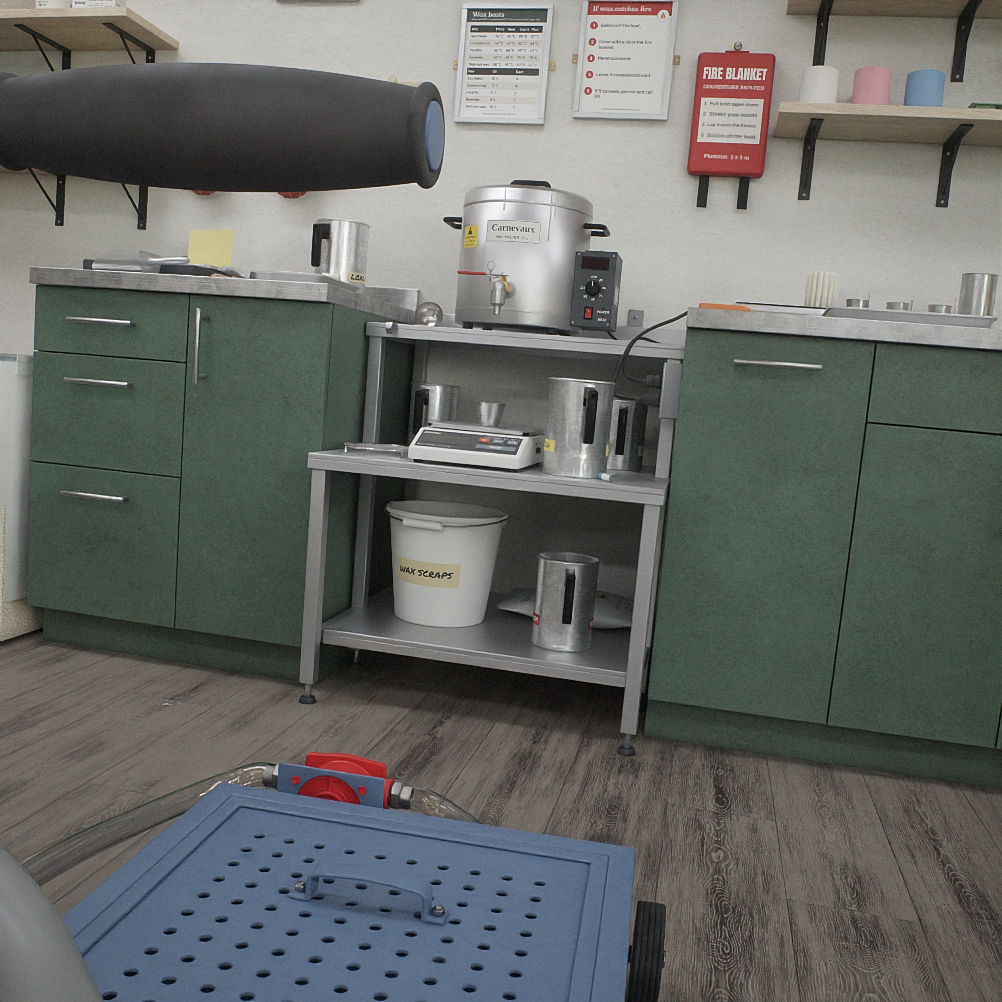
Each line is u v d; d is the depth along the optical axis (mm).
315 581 2058
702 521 1940
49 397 2236
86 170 274
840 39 2358
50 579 2285
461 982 867
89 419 2219
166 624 2228
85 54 2801
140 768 1685
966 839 1675
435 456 1978
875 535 1870
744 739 2029
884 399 1842
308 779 1237
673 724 2058
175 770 1690
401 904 990
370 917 960
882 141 2356
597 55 2477
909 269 2377
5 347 2956
